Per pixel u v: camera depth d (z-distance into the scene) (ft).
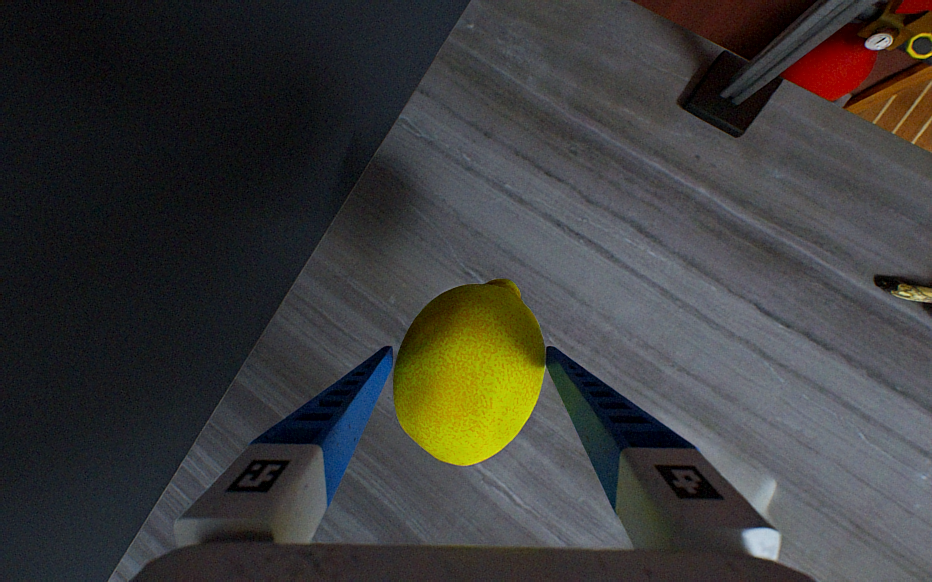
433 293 1.178
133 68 0.511
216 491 0.233
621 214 1.084
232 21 0.587
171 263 0.764
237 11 0.584
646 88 1.077
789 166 1.012
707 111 1.012
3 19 0.388
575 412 0.390
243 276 0.997
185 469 1.327
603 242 1.092
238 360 1.242
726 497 0.224
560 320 1.111
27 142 0.462
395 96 1.118
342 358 1.229
